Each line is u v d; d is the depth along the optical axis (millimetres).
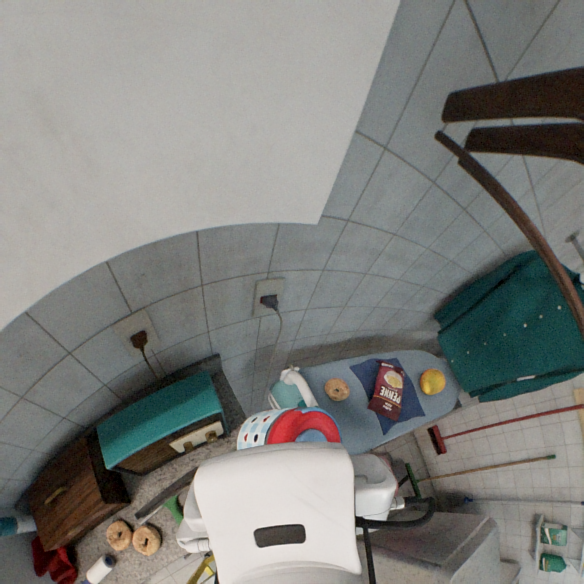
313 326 527
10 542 227
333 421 256
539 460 822
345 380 658
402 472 1813
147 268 120
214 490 71
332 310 466
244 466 69
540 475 877
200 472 71
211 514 76
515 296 229
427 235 161
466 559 812
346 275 316
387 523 128
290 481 72
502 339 388
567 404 498
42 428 220
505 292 246
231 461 71
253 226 126
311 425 244
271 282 281
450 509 1880
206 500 73
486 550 867
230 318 354
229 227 114
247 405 942
